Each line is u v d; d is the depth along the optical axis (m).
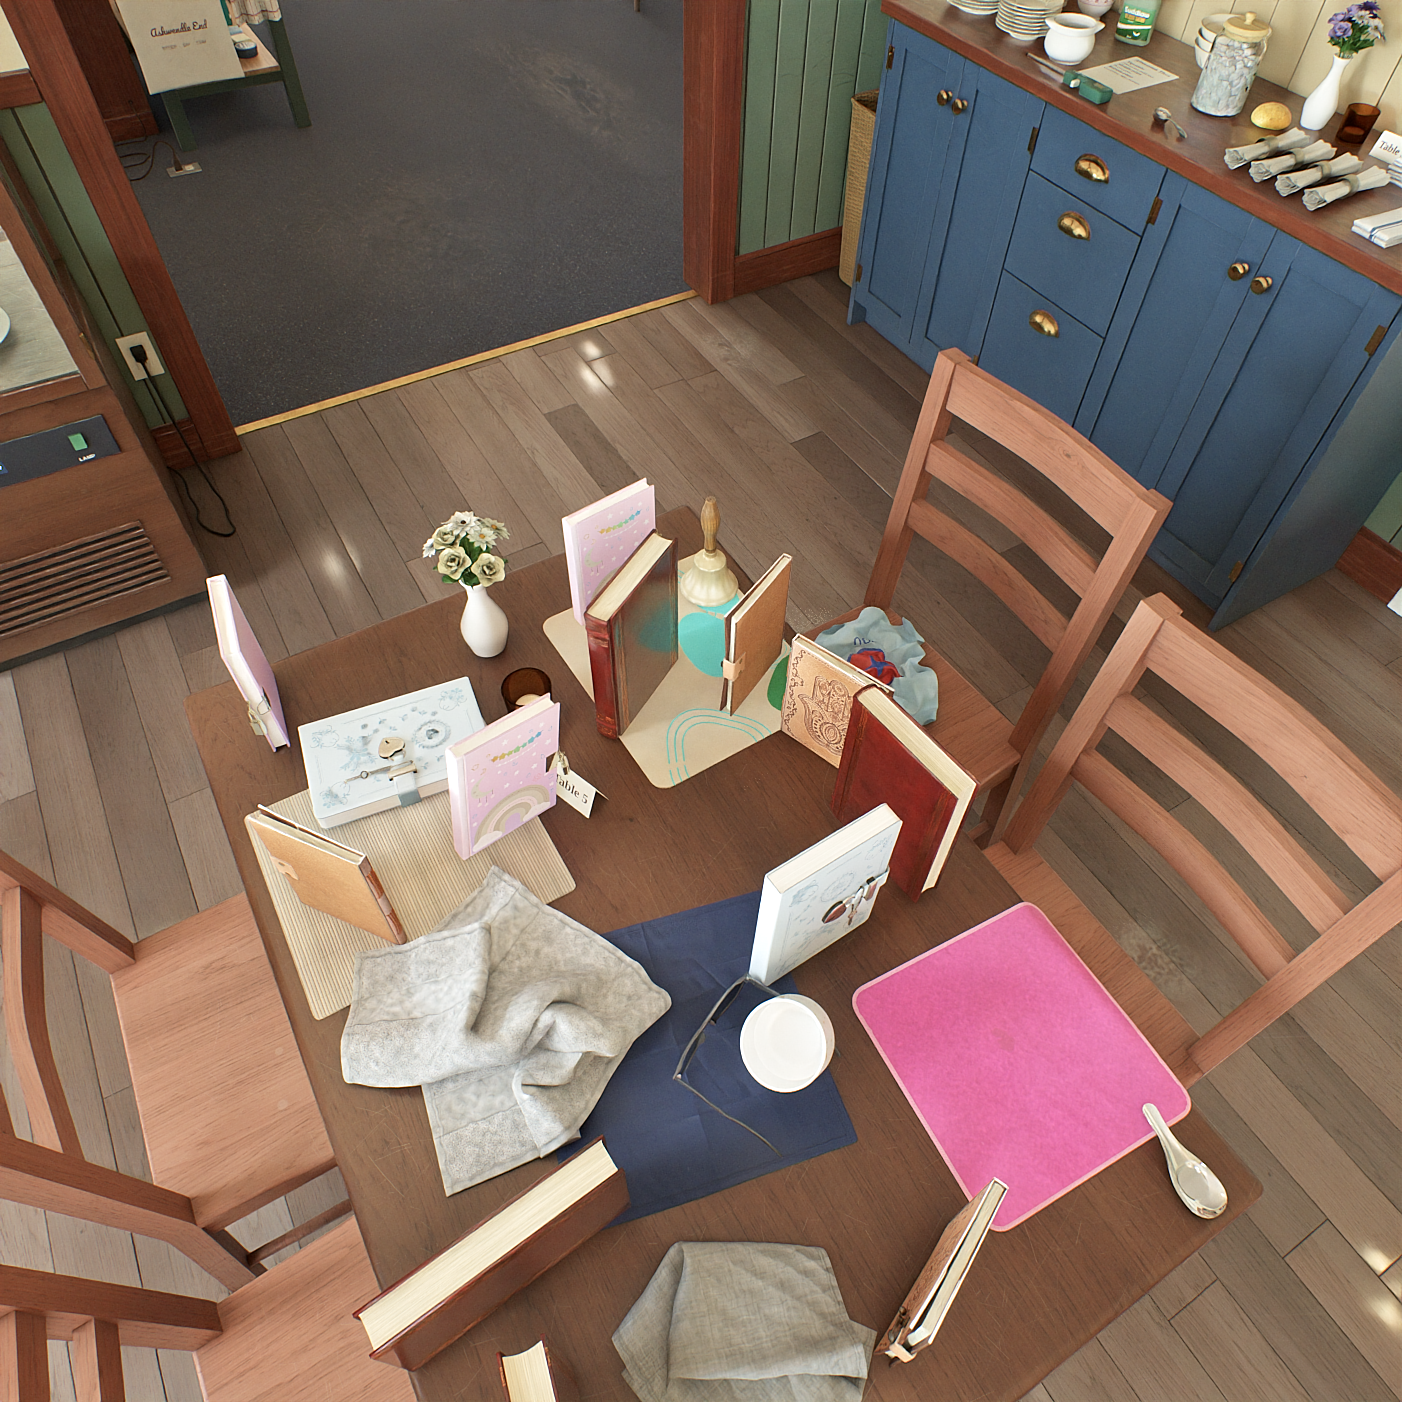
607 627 1.090
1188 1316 1.536
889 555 1.709
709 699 1.298
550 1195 0.797
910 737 1.005
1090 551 2.577
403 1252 0.904
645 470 2.734
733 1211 0.931
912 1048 1.026
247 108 4.082
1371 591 2.500
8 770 2.094
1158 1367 1.494
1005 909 1.126
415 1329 0.746
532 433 2.822
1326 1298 1.555
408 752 1.203
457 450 2.768
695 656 1.342
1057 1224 0.930
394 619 1.374
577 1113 0.969
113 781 2.083
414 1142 0.961
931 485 2.722
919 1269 0.905
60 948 1.857
